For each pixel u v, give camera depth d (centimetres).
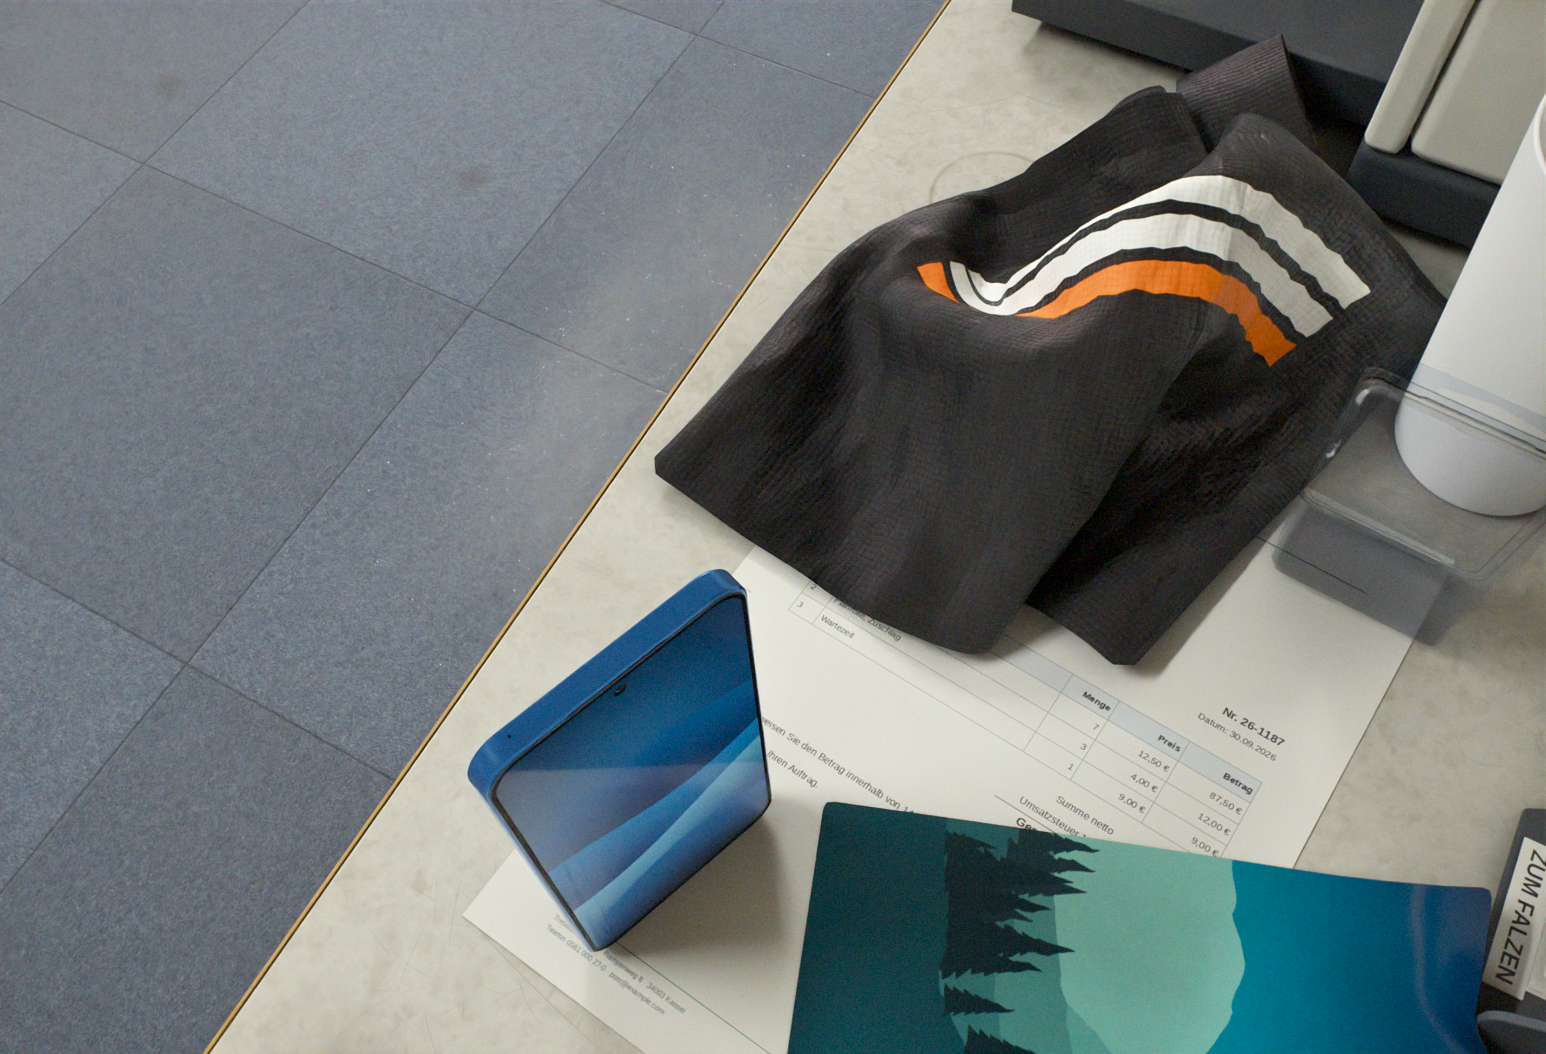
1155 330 44.0
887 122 60.2
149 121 173.2
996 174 58.4
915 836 44.6
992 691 47.0
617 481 51.8
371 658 135.4
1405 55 49.0
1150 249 44.6
